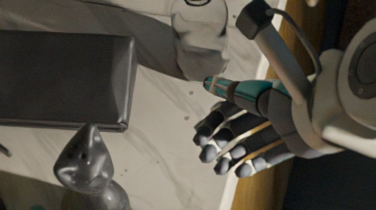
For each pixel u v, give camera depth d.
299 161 1.688
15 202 0.726
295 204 1.645
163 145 0.743
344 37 1.805
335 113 0.529
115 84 0.743
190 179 0.726
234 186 0.748
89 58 0.749
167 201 0.717
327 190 1.654
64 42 0.755
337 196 1.647
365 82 0.506
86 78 0.745
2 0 0.829
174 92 0.767
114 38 0.752
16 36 0.760
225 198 0.717
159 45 0.793
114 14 0.813
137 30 0.802
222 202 0.714
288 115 0.574
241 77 0.770
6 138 0.756
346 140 0.543
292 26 0.528
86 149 0.621
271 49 0.542
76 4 0.821
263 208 1.293
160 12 0.810
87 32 0.805
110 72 0.744
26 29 0.811
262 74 0.788
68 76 0.747
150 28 0.802
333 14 1.849
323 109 0.535
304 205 1.643
